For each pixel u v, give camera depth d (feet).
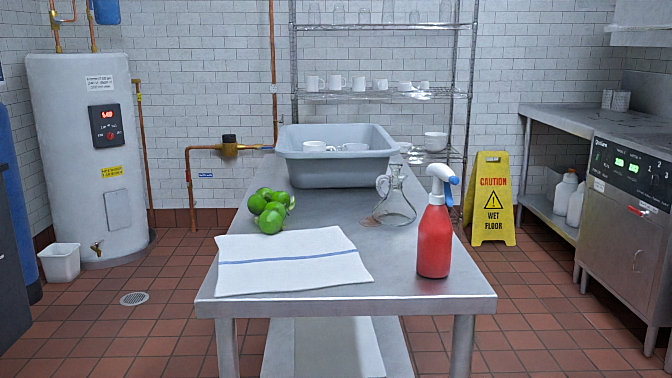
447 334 7.681
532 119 11.175
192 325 7.953
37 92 9.132
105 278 9.529
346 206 4.626
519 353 7.211
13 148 8.069
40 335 7.702
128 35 10.785
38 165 10.461
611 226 7.750
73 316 8.226
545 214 10.460
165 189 11.795
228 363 3.205
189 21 10.731
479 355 7.170
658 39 6.707
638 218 7.084
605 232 7.916
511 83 11.266
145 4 10.613
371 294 3.036
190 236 11.537
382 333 6.271
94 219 9.769
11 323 7.410
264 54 10.963
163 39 10.825
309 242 3.795
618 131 8.422
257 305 2.998
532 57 11.111
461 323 3.170
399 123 11.469
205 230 11.894
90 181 9.558
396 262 3.467
